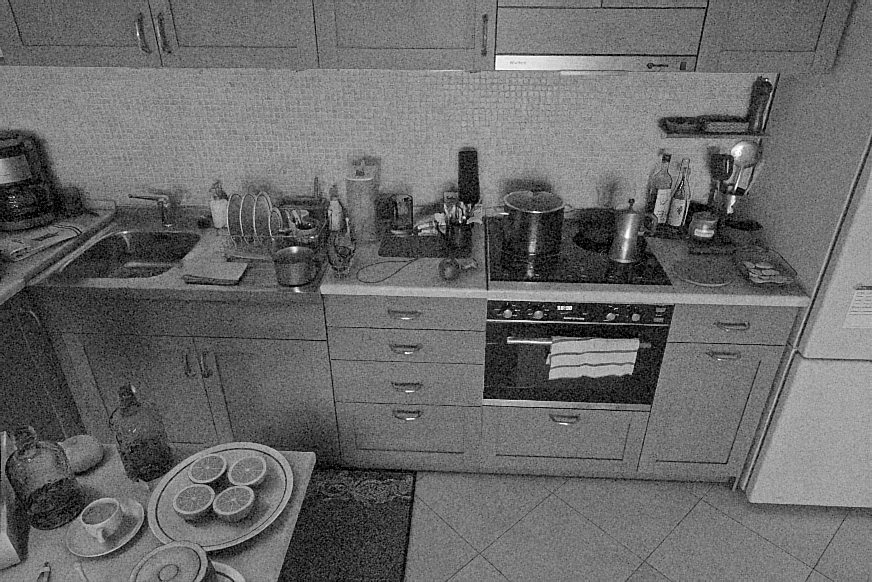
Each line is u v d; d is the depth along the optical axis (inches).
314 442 89.58
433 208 93.87
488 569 79.13
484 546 82.25
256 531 41.31
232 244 89.07
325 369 82.17
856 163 64.62
